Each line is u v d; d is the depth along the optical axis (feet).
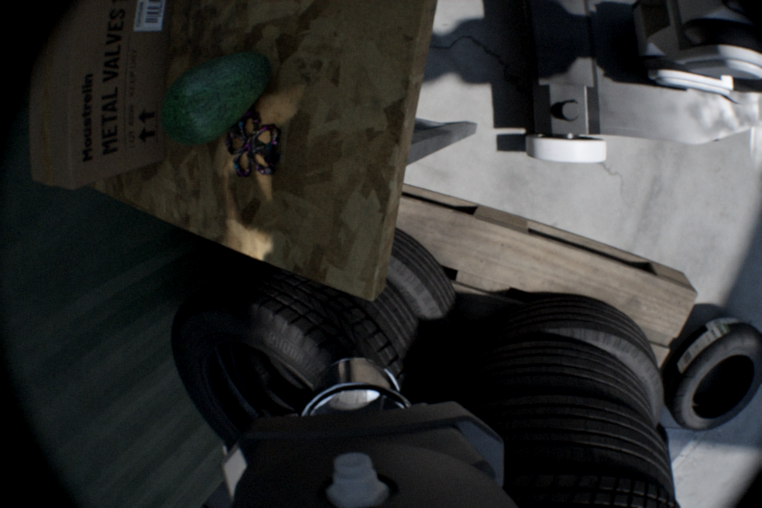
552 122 2.429
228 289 2.130
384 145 0.989
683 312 2.713
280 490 0.214
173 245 3.118
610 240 3.213
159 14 0.982
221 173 1.199
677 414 2.859
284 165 1.107
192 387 2.620
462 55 3.081
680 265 3.017
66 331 2.026
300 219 1.154
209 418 2.714
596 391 2.011
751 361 2.630
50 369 1.829
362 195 1.059
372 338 2.256
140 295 2.859
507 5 2.771
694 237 2.877
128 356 2.792
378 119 0.968
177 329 2.383
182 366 2.541
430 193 3.569
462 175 3.484
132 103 1.033
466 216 3.122
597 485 1.308
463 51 3.064
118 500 2.526
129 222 2.557
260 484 0.239
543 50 2.316
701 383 3.270
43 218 1.649
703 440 3.455
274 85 1.025
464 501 0.200
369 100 0.957
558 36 2.237
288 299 2.118
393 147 0.983
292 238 1.189
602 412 1.775
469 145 3.364
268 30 0.965
